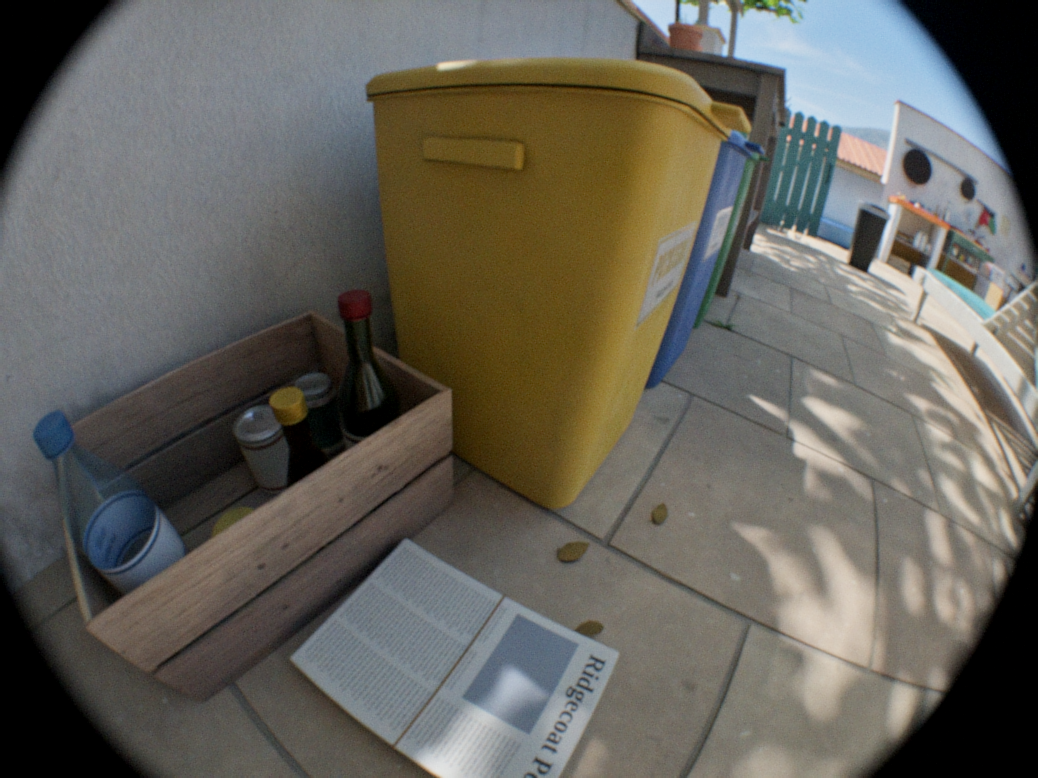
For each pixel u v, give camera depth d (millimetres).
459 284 441
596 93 249
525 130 306
